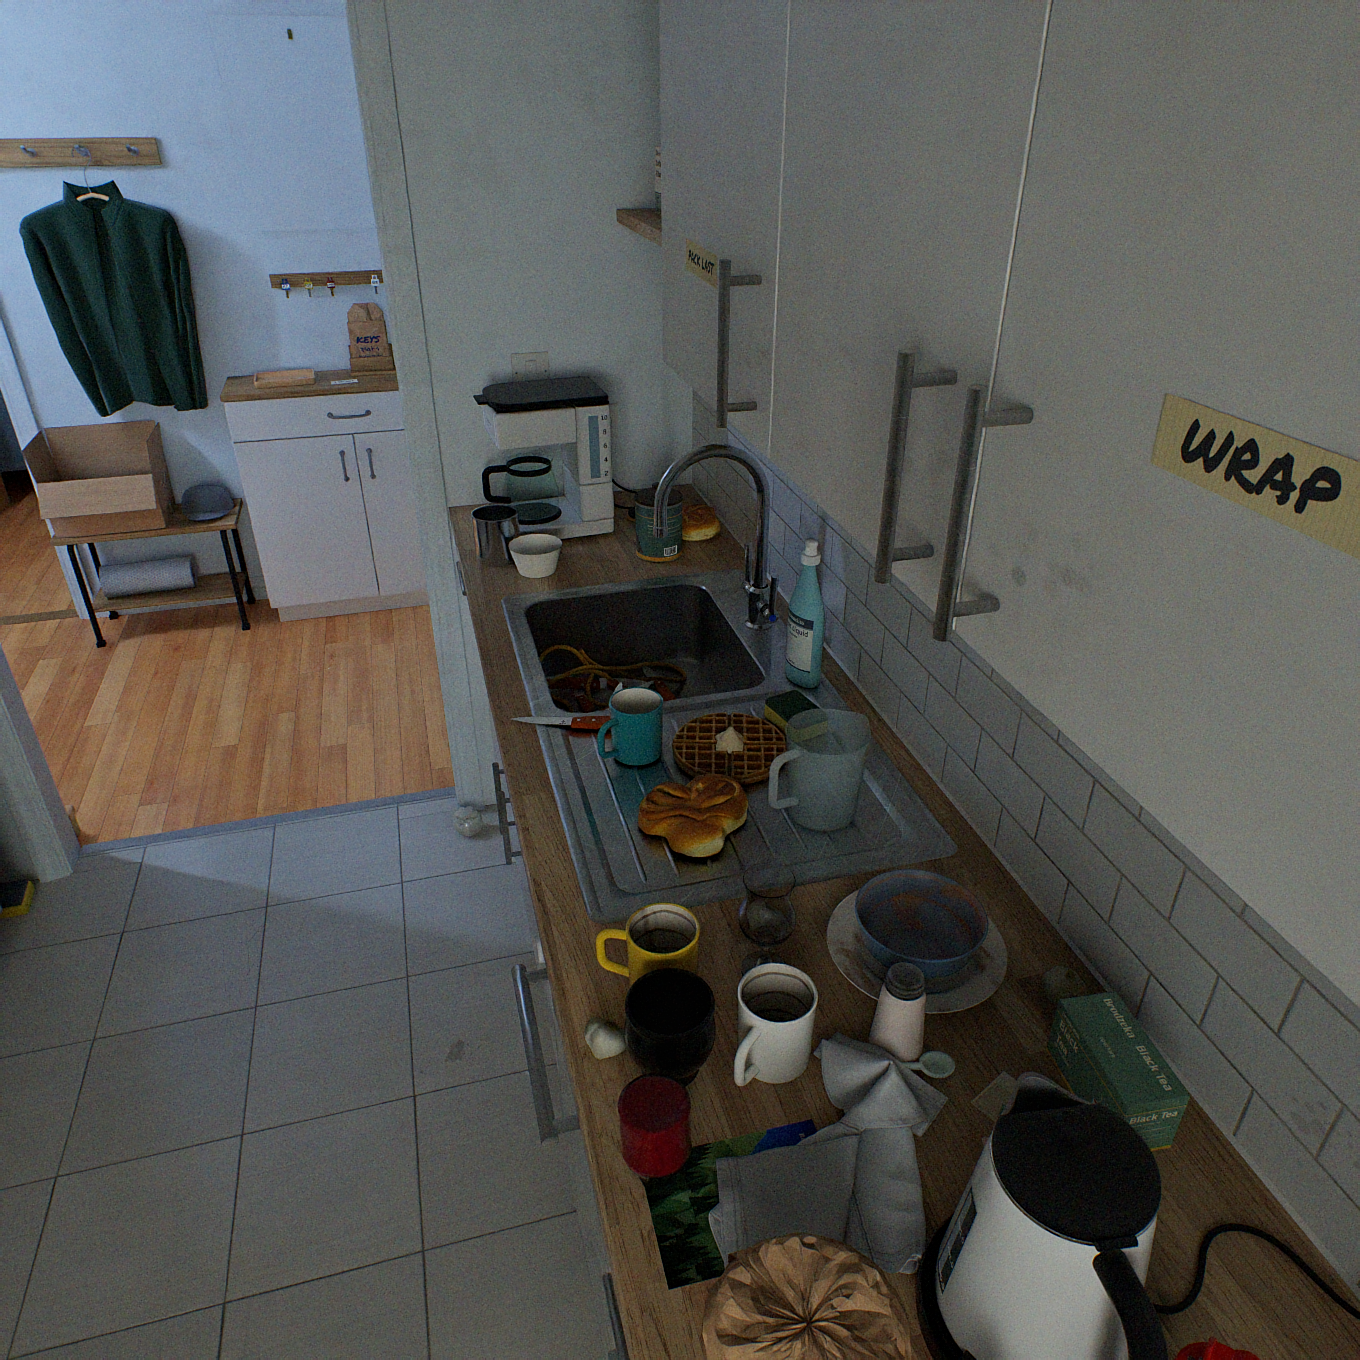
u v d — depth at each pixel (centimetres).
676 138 123.6
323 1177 193.7
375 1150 198.6
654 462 254.9
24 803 252.8
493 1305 173.6
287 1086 211.1
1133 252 51.3
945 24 64.6
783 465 103.5
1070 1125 74.1
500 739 160.0
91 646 373.3
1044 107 56.4
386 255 214.8
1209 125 45.6
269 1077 213.0
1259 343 44.6
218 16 314.4
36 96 312.0
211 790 298.4
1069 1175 72.7
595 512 226.7
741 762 152.2
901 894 124.5
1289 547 44.5
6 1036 222.0
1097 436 55.9
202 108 324.7
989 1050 109.1
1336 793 43.9
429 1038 221.7
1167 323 49.7
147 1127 202.9
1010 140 59.8
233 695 344.0
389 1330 170.2
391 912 255.1
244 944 245.6
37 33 304.9
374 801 293.5
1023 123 58.4
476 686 272.6
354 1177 193.8
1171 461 50.6
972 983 114.9
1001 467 65.4
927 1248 88.4
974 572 70.3
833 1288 77.4
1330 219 40.4
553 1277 177.7
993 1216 74.6
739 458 174.0
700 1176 96.5
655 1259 89.8
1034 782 125.4
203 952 243.3
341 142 339.4
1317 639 43.8
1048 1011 113.6
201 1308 173.3
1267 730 47.1
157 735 323.1
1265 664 46.7
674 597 209.7
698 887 130.6
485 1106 207.1
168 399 359.1
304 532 372.9
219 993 232.5
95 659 365.0
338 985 234.7
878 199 76.4
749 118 99.5
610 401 244.2
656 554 216.7
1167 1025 107.2
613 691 199.0
